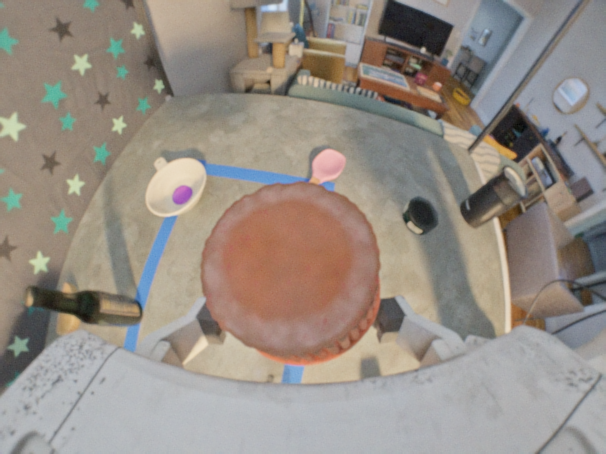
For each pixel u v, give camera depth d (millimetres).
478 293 346
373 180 454
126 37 272
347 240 55
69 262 292
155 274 322
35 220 193
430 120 749
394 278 356
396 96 1683
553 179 1119
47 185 217
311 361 68
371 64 2383
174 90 690
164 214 329
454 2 1217
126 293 295
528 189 1434
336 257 53
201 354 272
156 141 476
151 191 358
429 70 2206
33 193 180
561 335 761
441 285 353
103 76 275
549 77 906
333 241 56
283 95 1177
